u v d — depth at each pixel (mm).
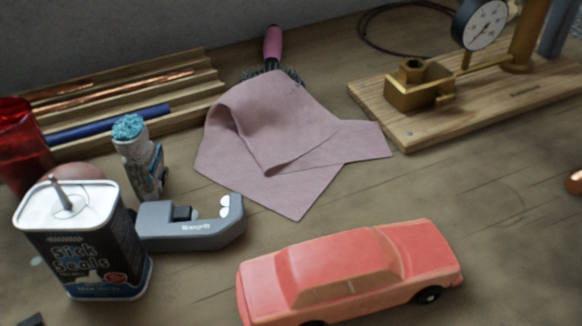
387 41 704
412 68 521
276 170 507
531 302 381
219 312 389
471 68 569
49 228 329
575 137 525
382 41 705
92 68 672
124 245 365
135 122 437
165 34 684
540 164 497
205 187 498
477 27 510
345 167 509
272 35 687
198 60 646
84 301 404
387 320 376
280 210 466
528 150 513
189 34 699
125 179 513
